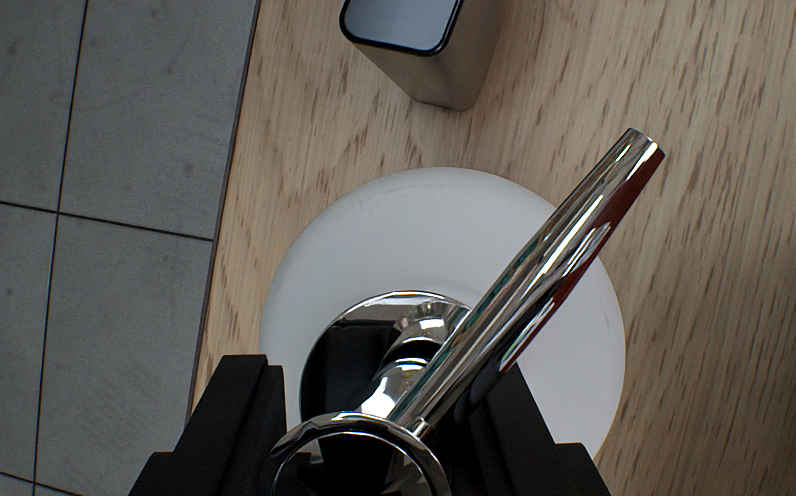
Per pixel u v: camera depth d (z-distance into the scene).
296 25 0.257
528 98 0.247
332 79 0.256
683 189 0.241
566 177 0.247
